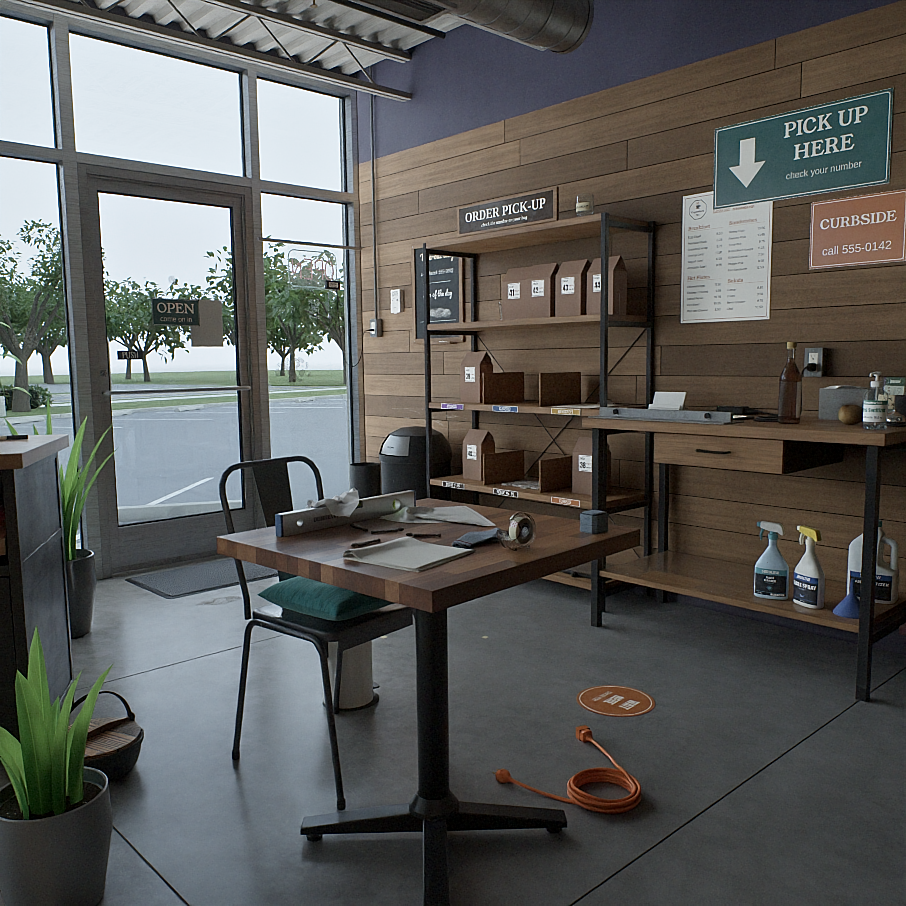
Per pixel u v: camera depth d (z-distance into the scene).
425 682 1.947
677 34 3.662
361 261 5.469
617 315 3.727
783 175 3.370
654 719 2.653
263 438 5.090
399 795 2.211
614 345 4.058
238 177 4.845
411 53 4.935
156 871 1.895
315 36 4.565
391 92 4.864
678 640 3.390
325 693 2.144
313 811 2.138
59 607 2.694
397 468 4.713
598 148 4.022
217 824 2.083
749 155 3.467
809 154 3.287
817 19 3.222
